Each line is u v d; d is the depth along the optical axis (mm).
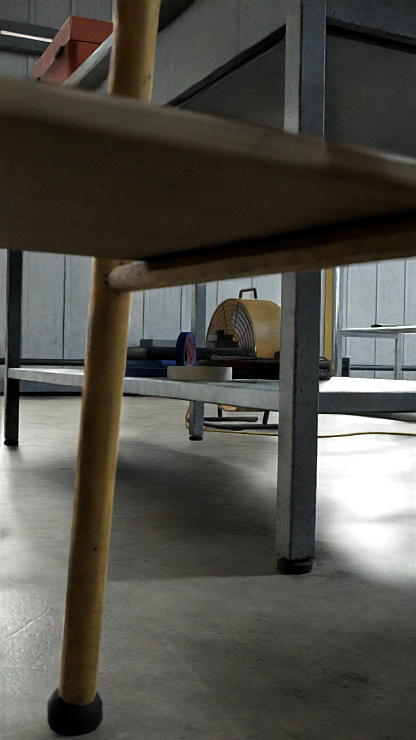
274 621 898
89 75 1806
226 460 2343
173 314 6394
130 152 246
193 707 669
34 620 883
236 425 3346
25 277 5888
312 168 266
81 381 1922
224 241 428
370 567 1144
